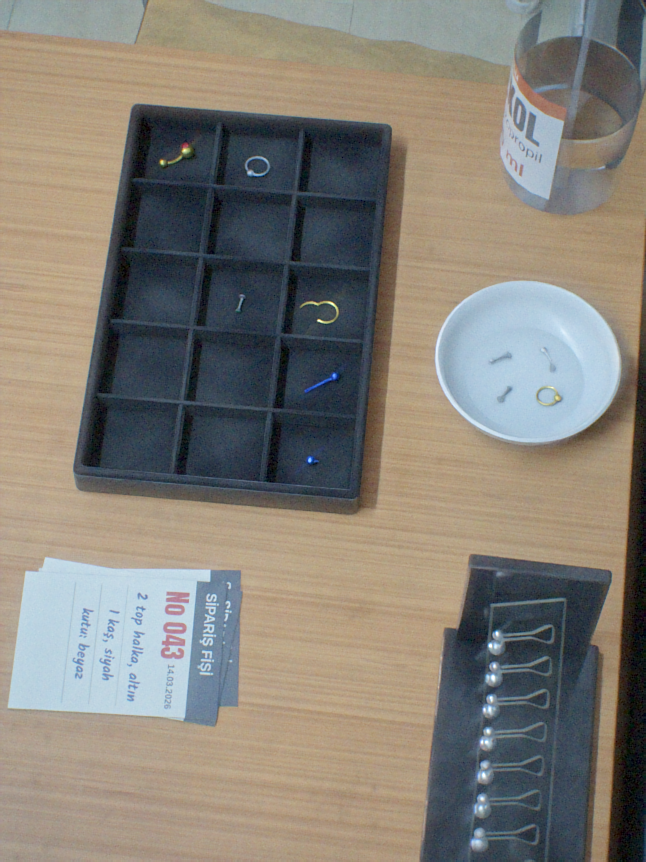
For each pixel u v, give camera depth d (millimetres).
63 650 1075
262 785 1045
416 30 2401
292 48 2250
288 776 1047
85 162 1219
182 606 1088
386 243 1196
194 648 1077
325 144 1222
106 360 1151
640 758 1136
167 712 1060
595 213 1208
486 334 1162
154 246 1187
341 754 1053
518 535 1111
